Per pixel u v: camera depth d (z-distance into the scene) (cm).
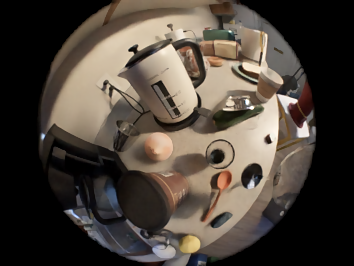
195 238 7.9
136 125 34.8
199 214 13.5
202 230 10.2
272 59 67.8
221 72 31.2
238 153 17.3
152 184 8.4
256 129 17.2
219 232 8.0
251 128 18.1
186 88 17.7
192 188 17.7
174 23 27.9
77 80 13.6
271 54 58.8
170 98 17.0
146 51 9.0
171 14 20.8
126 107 37.4
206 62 27.1
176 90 16.3
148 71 11.6
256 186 11.2
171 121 23.6
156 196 7.7
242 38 20.3
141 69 11.1
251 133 17.6
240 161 16.2
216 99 26.2
